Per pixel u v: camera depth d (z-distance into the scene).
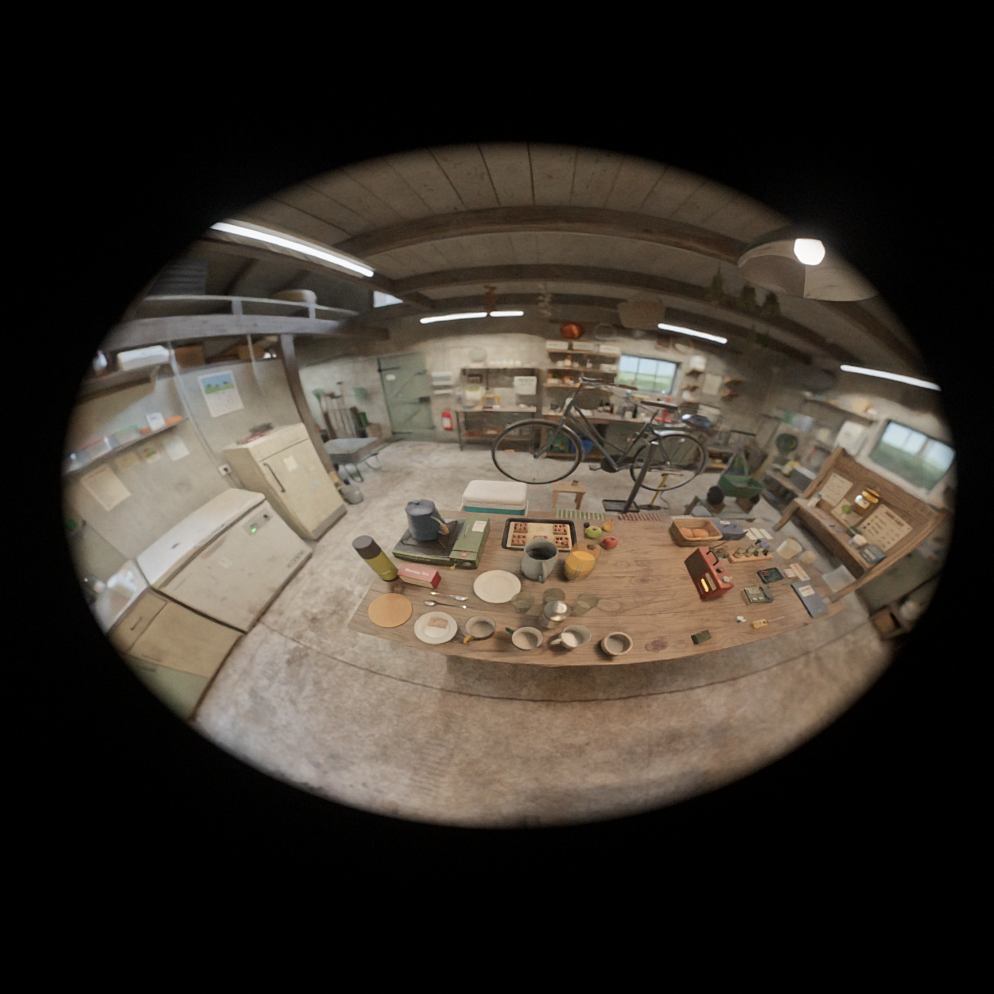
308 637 0.927
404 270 1.058
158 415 0.496
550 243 0.758
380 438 4.010
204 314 0.575
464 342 2.820
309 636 0.936
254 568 1.005
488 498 1.268
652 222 0.352
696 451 3.069
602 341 2.592
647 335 2.400
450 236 0.555
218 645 0.541
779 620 0.441
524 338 2.711
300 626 0.985
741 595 0.594
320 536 1.768
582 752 0.410
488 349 2.875
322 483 1.758
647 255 0.725
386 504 2.337
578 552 0.790
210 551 0.723
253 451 1.067
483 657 0.503
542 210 0.397
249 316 0.834
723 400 2.798
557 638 0.560
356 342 2.825
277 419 1.582
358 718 0.522
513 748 0.460
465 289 1.663
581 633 0.557
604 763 0.327
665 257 0.692
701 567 0.676
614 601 0.671
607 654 0.493
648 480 2.829
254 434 1.201
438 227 0.488
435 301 1.924
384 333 2.634
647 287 1.087
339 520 2.031
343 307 2.351
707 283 0.870
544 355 2.860
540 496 2.496
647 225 0.374
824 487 0.611
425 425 3.859
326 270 0.646
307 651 0.834
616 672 0.844
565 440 3.199
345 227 0.368
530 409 3.188
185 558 0.558
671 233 0.377
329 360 2.984
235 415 1.152
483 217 0.446
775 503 2.132
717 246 0.353
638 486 1.533
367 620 0.582
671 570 0.769
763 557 0.717
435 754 0.399
